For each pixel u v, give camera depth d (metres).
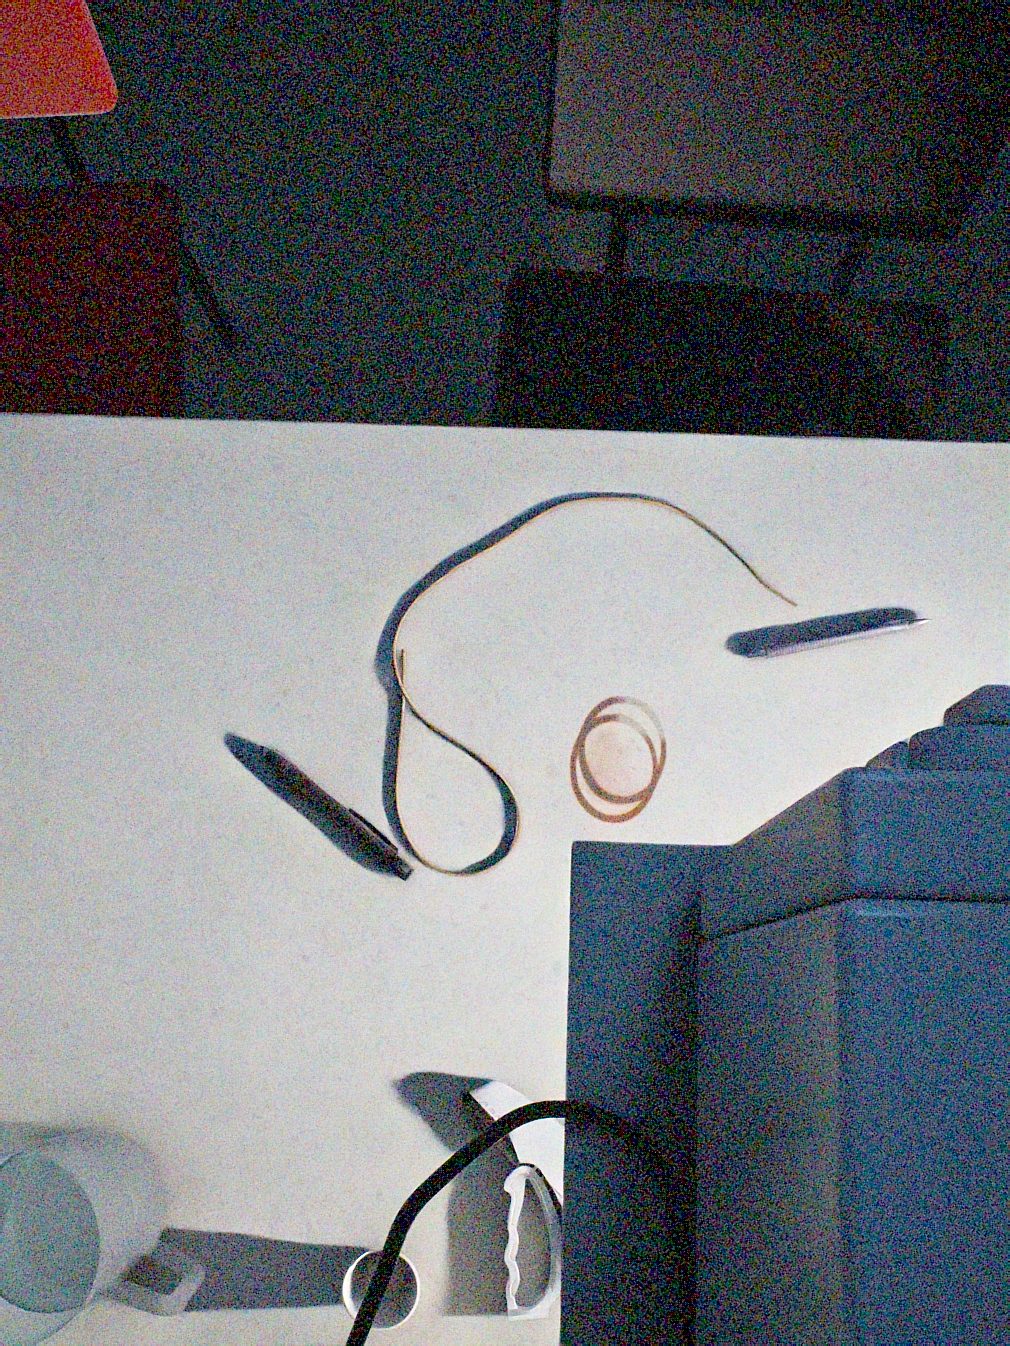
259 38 2.033
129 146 2.002
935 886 0.344
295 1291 1.007
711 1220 0.529
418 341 1.945
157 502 1.116
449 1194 1.018
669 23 1.124
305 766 1.077
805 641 1.085
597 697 1.086
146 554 1.109
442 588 1.102
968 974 0.338
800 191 1.295
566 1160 0.590
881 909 0.342
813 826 0.378
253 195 1.987
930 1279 0.325
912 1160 0.330
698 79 1.178
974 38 1.107
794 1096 0.386
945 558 1.105
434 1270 1.009
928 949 0.339
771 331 1.442
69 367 1.438
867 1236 0.327
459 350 1.942
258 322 1.951
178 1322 1.003
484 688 1.087
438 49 2.028
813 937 0.369
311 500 1.116
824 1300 0.343
